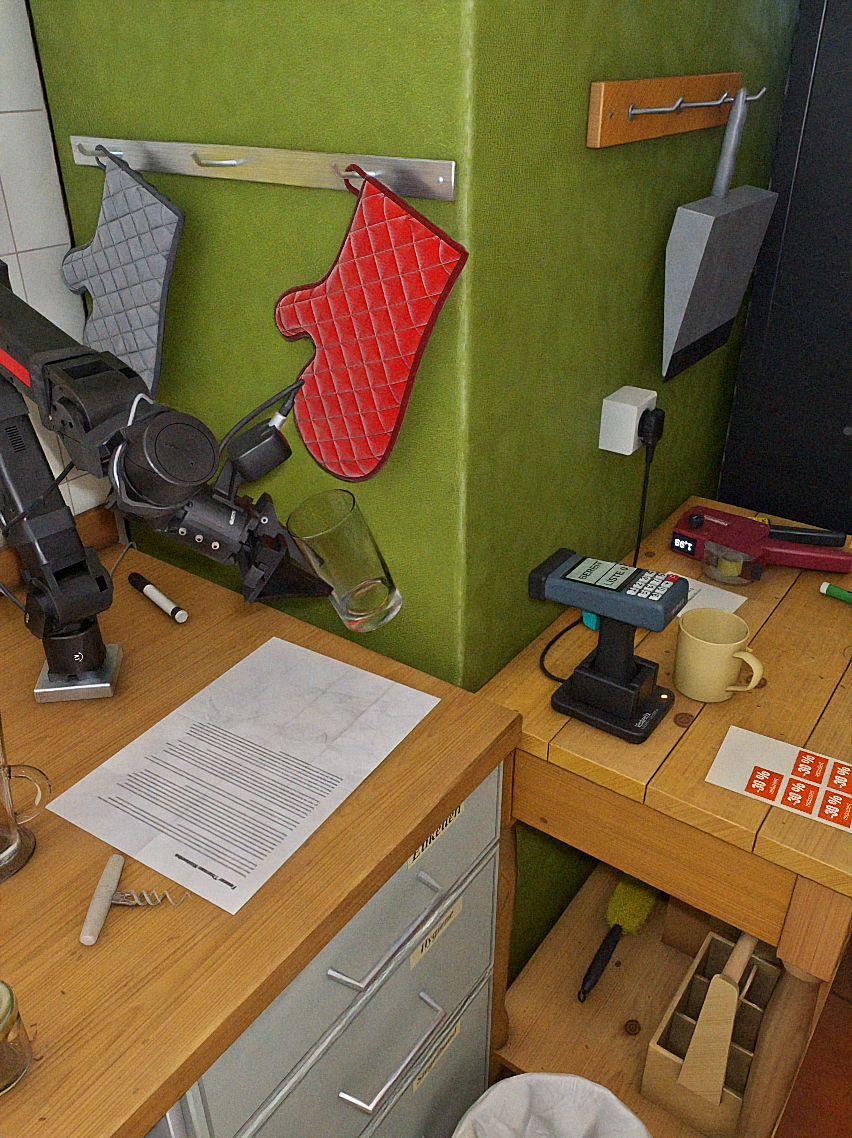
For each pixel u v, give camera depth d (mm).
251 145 914
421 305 815
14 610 1167
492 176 816
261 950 725
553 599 1008
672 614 953
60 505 940
